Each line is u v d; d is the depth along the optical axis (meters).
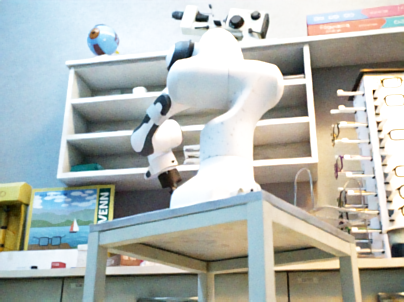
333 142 1.813
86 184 2.109
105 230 0.999
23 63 2.546
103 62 2.210
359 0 2.337
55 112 2.402
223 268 1.233
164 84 2.339
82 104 2.176
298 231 0.897
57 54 2.530
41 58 2.538
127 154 2.245
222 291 1.366
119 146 2.166
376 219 1.660
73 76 2.217
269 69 1.166
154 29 2.482
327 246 0.992
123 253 1.059
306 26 2.335
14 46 2.598
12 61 2.564
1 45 2.616
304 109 2.175
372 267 1.304
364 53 2.138
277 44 2.083
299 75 2.022
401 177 1.640
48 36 2.583
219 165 1.058
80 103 2.168
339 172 1.814
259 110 1.148
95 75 2.272
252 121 1.131
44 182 2.273
